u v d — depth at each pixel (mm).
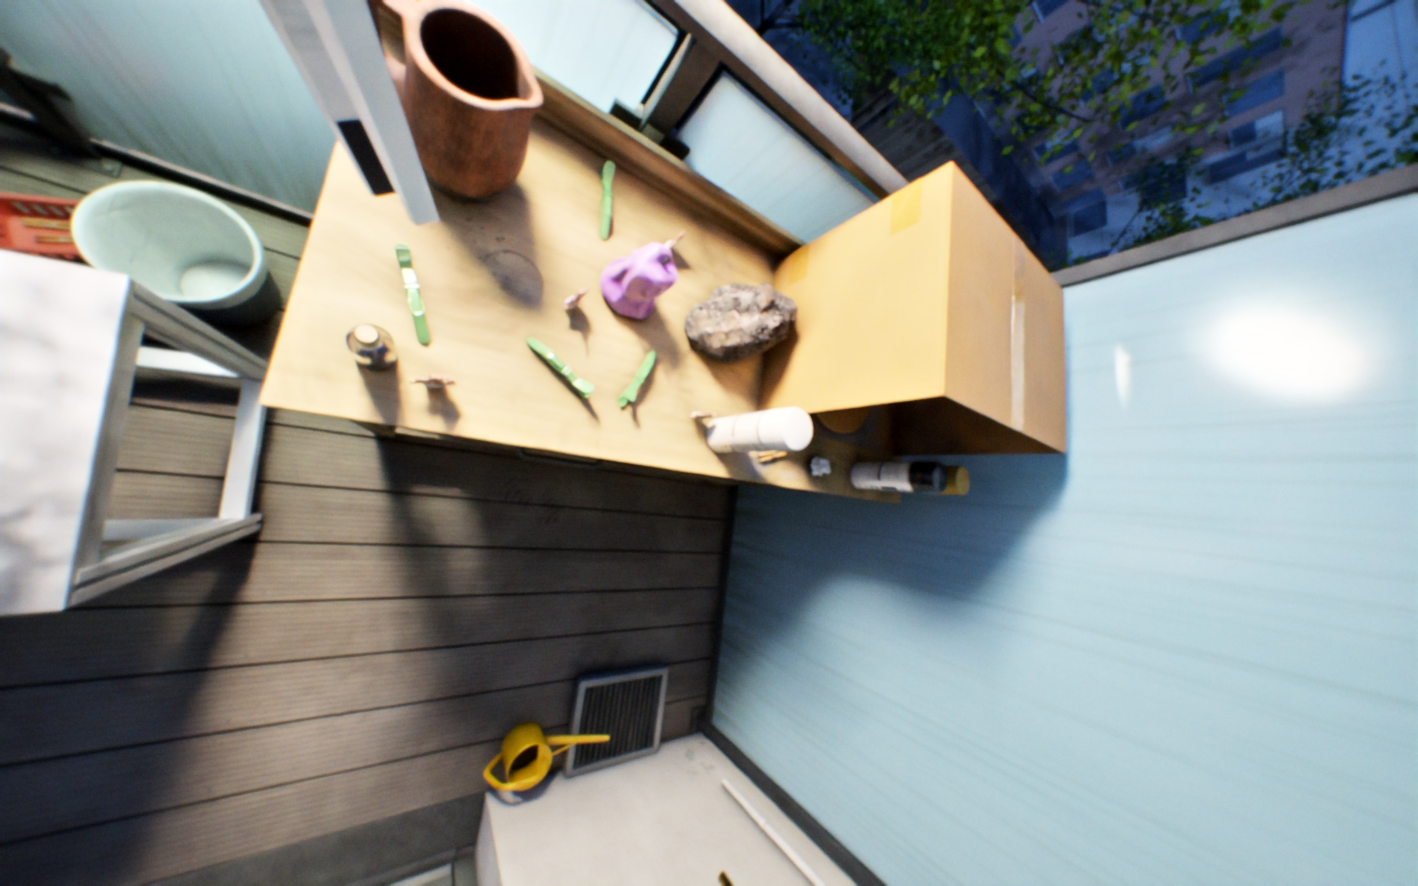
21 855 792
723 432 695
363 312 472
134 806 870
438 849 1163
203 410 956
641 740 1490
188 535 687
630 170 672
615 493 1523
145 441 905
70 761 829
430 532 1192
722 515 1801
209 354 697
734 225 776
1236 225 725
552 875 1002
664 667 1555
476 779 1224
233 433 889
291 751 1007
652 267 569
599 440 625
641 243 685
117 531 794
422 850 1142
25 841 795
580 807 1220
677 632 1641
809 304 753
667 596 1624
